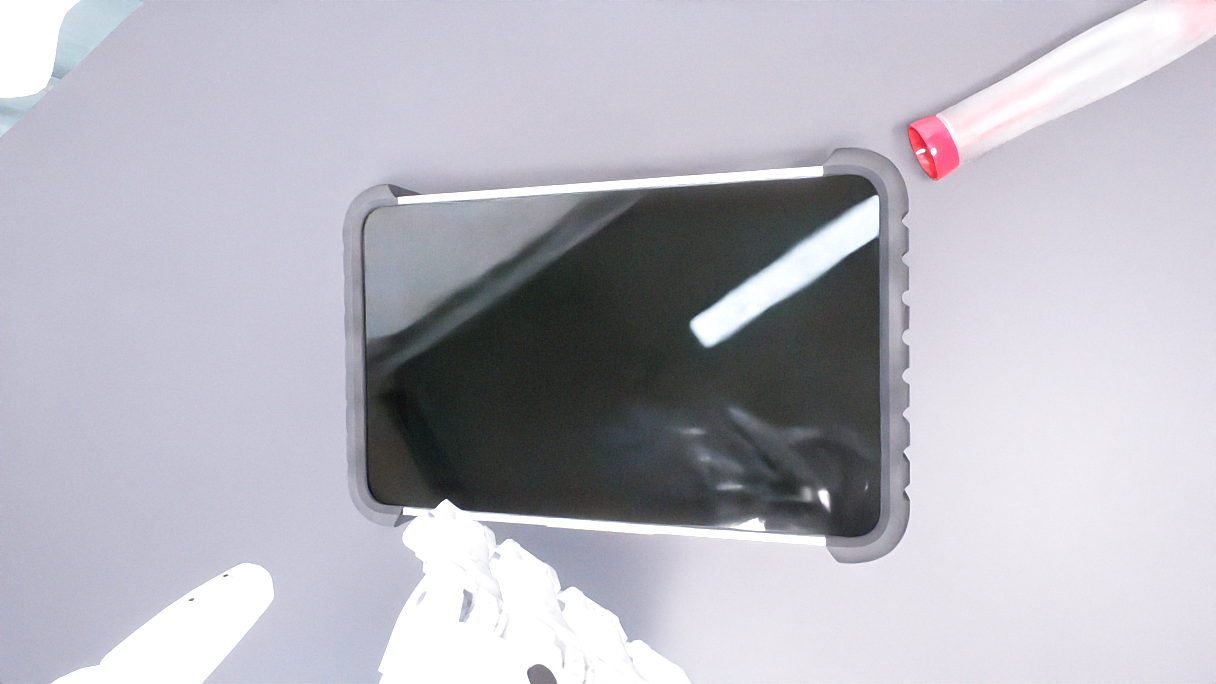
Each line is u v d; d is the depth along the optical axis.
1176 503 0.246
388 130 0.334
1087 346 0.254
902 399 0.236
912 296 0.270
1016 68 0.260
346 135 0.340
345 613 0.341
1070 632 0.256
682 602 0.295
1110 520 0.252
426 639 0.109
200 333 0.365
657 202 0.262
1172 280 0.247
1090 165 0.254
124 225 0.379
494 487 0.283
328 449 0.343
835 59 0.278
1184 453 0.246
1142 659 0.249
